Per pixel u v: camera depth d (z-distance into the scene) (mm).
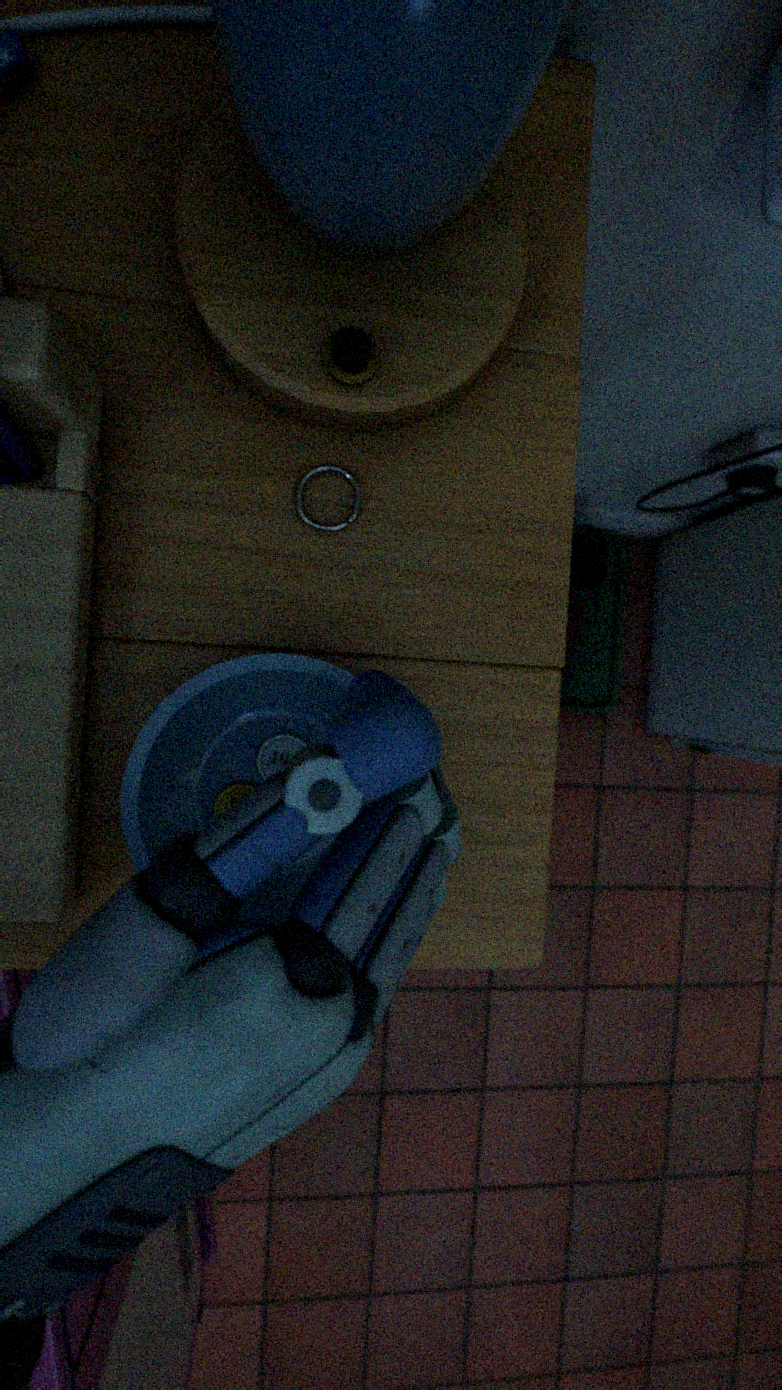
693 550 1030
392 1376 1103
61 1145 87
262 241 235
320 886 106
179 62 254
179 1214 763
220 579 260
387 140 158
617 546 1113
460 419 273
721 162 350
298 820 101
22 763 232
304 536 264
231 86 171
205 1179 102
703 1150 1177
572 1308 1147
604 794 1136
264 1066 94
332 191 179
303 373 238
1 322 190
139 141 253
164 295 255
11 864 232
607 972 1143
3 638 231
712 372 579
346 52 140
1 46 232
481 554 275
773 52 287
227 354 243
